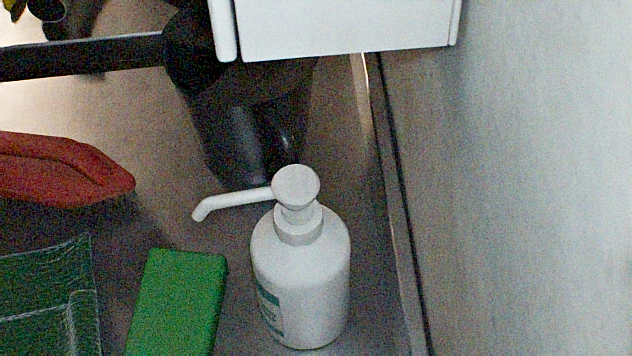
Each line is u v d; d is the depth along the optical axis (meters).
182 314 0.675
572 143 0.261
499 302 0.377
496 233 0.373
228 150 0.727
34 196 0.730
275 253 0.593
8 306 0.710
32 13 0.877
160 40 0.880
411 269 0.622
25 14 0.895
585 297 0.259
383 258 0.708
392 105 0.697
